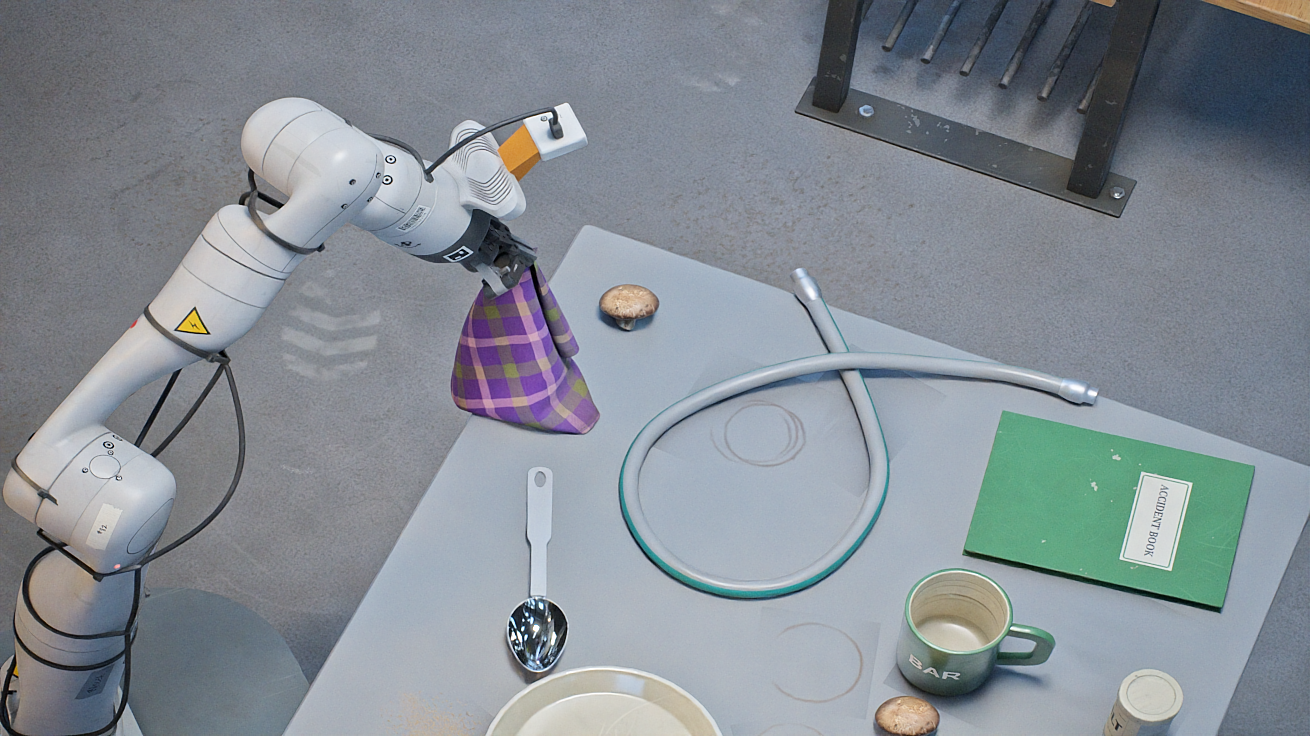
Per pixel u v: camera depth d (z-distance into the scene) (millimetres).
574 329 2967
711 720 2752
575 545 2853
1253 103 4042
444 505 2868
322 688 2772
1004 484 2890
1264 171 3990
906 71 4044
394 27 4044
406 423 3755
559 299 2982
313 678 3585
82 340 3794
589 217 3912
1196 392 3823
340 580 3648
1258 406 3817
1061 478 2895
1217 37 4092
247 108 3972
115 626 2678
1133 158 3991
